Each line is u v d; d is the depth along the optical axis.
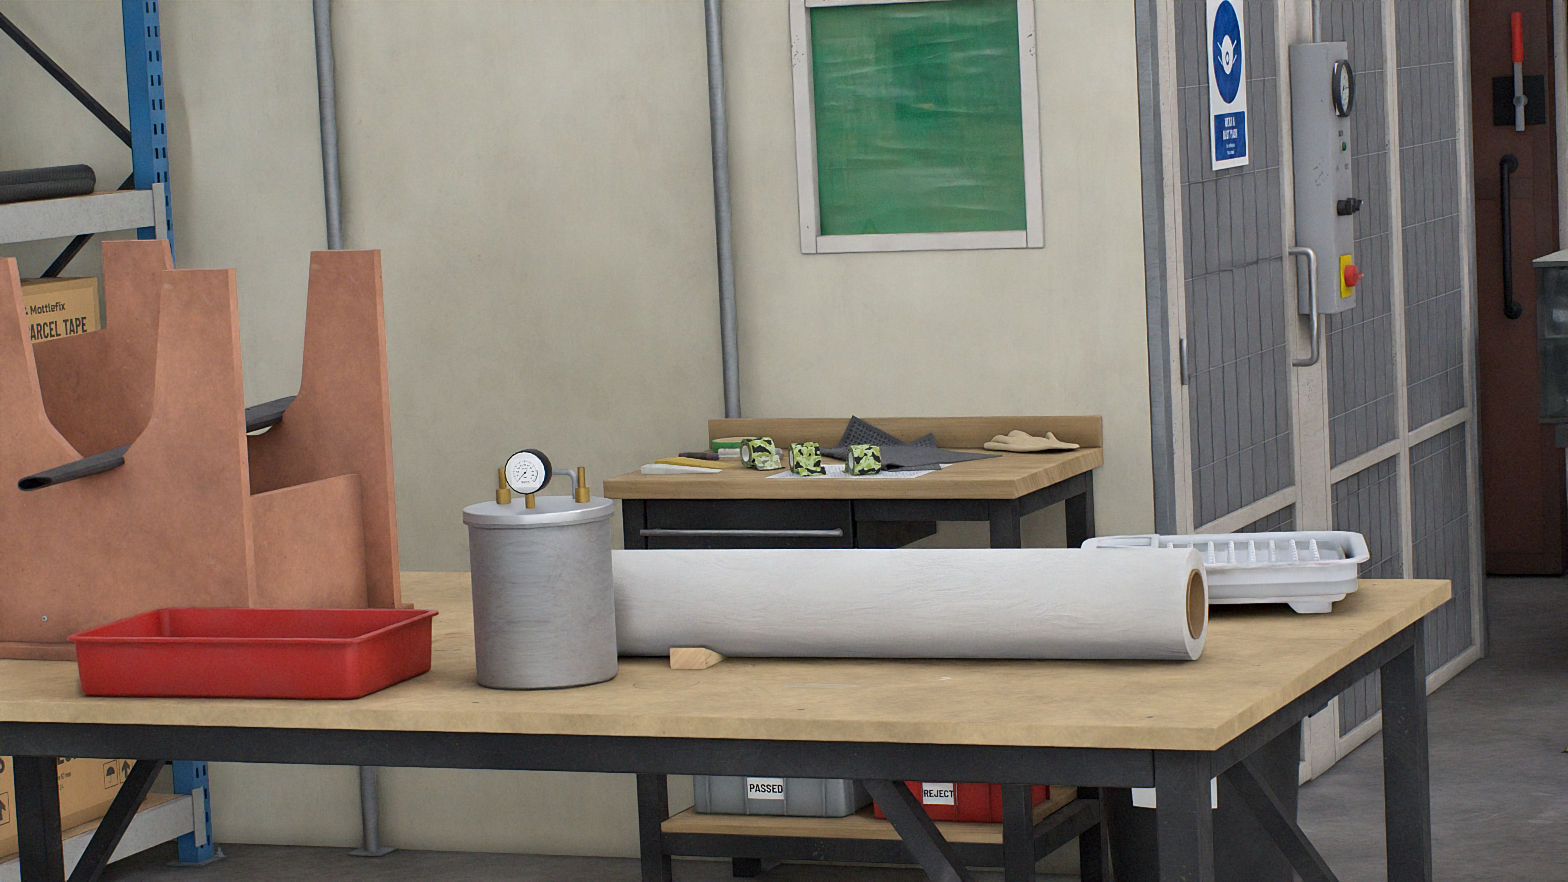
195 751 4.817
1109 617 4.713
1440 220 9.930
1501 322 11.573
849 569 4.836
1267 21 8.491
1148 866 7.304
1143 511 7.770
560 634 4.749
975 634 4.777
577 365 8.197
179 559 5.115
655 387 8.135
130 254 5.508
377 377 5.354
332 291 5.370
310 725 4.716
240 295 8.478
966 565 4.791
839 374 7.979
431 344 8.319
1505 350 11.578
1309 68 8.584
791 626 4.850
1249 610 5.114
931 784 7.486
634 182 8.100
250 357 8.486
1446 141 9.993
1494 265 11.562
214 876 8.304
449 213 8.268
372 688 4.783
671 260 8.089
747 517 7.469
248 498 5.073
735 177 8.015
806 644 4.860
